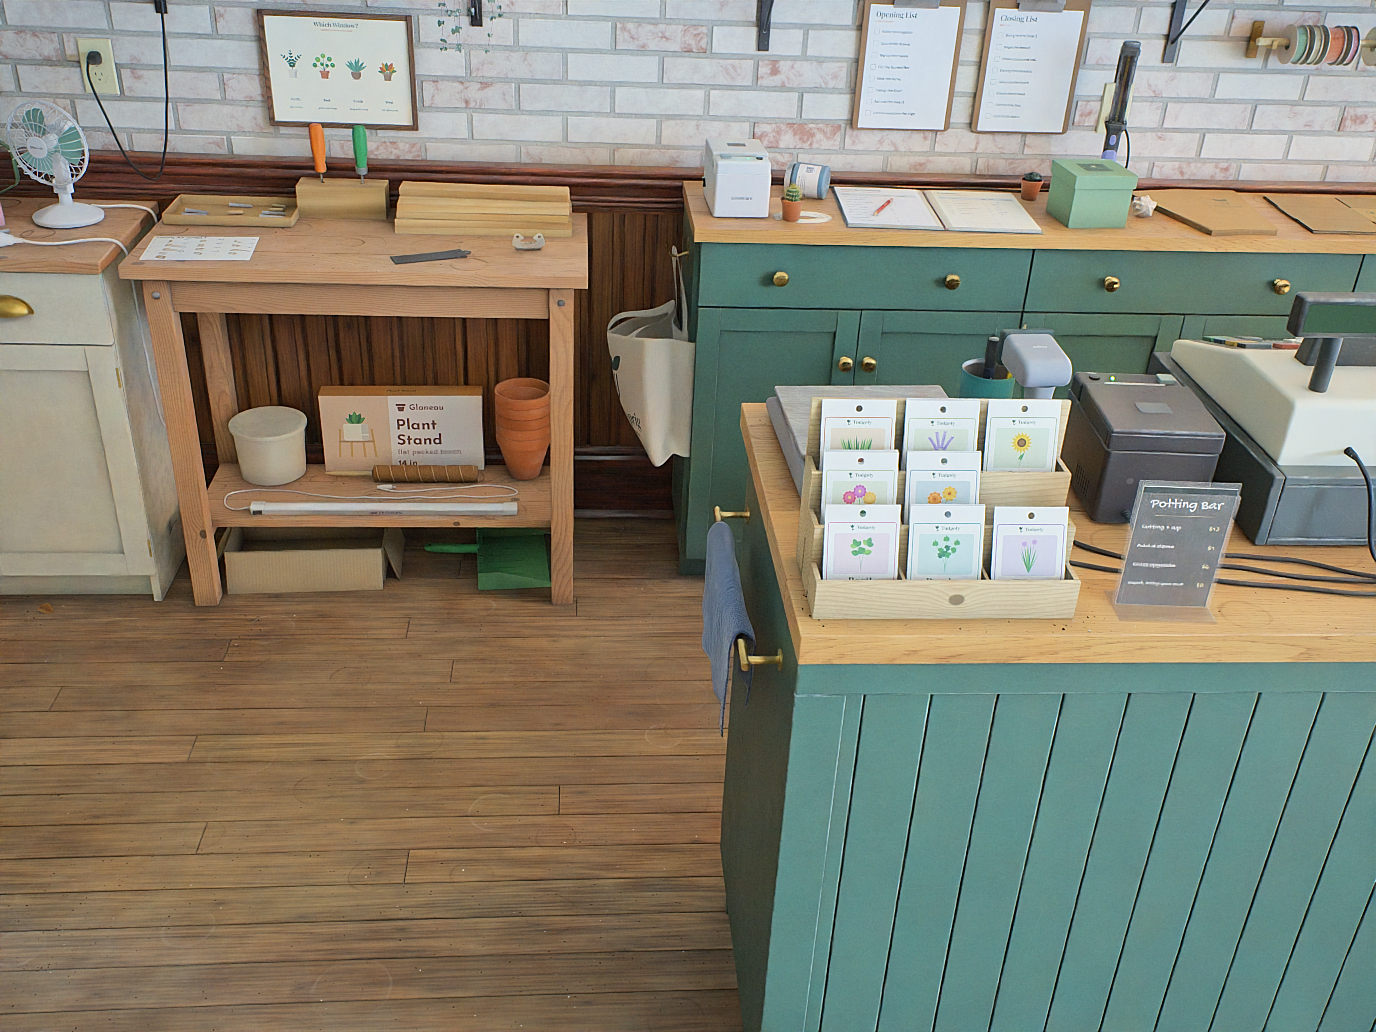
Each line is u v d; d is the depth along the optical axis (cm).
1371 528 158.2
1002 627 145.2
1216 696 154.6
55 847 236.0
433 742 265.1
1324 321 154.4
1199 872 168.5
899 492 147.5
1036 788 159.6
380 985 212.7
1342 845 167.9
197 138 295.8
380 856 237.2
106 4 281.4
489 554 328.1
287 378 323.9
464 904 228.2
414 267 268.1
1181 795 161.8
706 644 188.6
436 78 293.4
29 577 302.3
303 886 230.3
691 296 286.1
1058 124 307.1
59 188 280.4
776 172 307.1
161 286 266.0
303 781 253.6
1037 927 171.4
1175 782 160.7
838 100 301.8
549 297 273.1
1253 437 166.2
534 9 287.6
